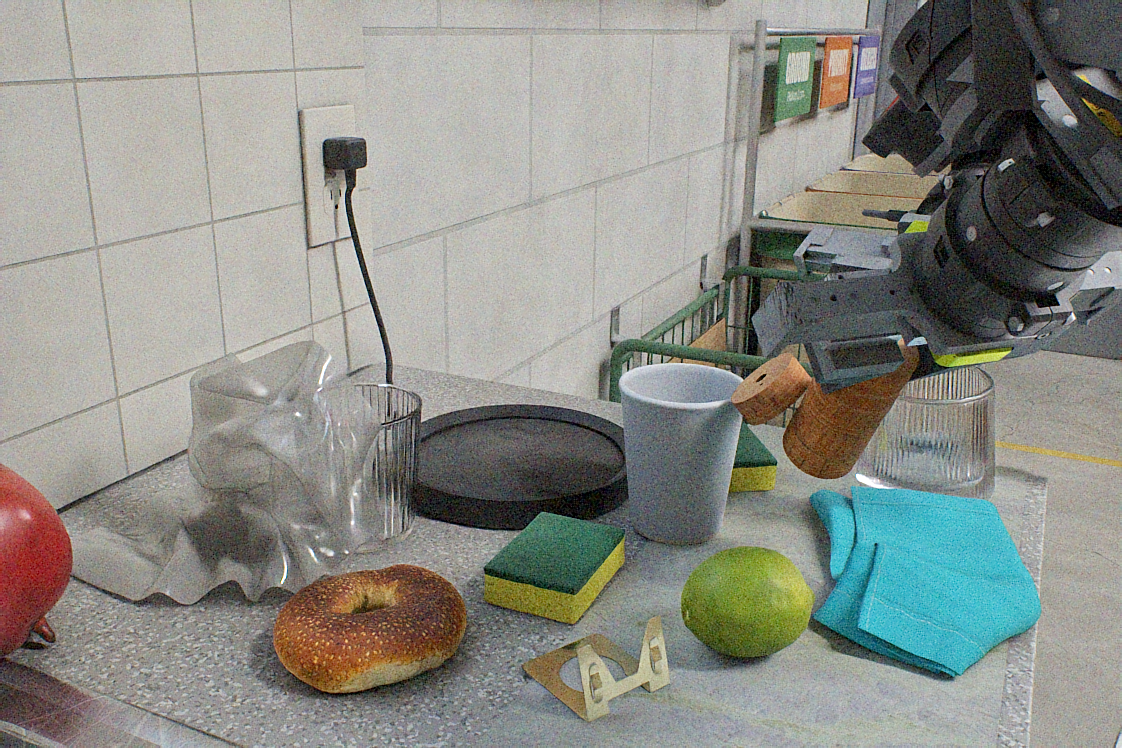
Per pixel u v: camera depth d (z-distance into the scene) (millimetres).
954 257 425
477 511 675
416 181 1040
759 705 502
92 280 692
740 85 2009
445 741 477
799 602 518
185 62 736
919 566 561
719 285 1948
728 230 2088
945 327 454
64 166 659
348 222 902
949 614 540
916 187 2674
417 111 1023
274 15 810
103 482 727
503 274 1239
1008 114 400
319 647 503
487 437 788
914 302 456
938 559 617
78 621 569
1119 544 2604
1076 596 2361
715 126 1905
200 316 787
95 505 705
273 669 529
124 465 742
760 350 2174
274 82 821
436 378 967
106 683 516
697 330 1999
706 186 1911
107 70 678
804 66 2177
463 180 1122
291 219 865
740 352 2116
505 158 1200
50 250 659
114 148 692
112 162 692
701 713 495
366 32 930
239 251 815
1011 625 547
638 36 1506
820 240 691
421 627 520
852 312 446
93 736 474
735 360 1450
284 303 873
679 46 1668
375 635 508
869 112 3094
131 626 565
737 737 479
